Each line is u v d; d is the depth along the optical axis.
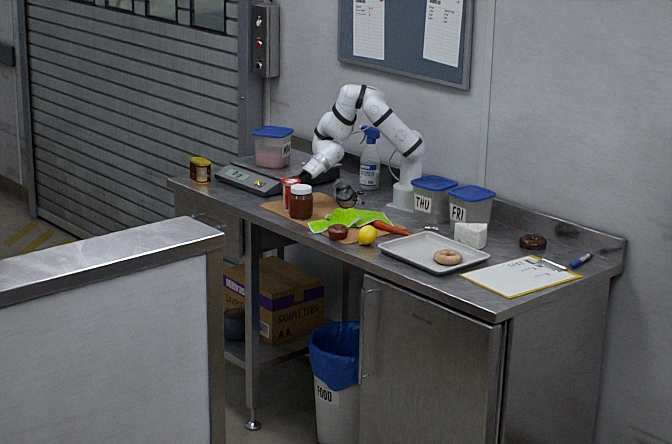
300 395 4.609
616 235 3.620
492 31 3.838
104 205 5.996
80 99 5.990
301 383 4.711
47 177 6.442
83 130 6.010
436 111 4.114
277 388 4.662
